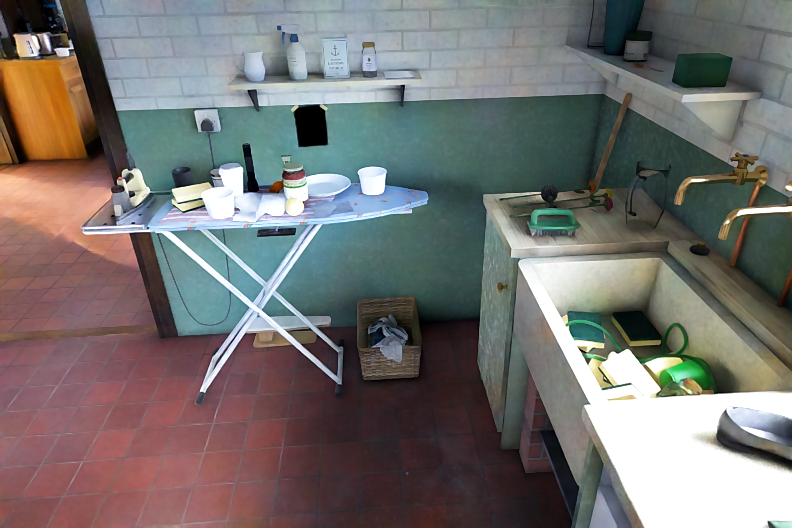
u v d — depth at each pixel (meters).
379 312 2.723
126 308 3.008
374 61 2.101
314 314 2.775
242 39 2.126
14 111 5.053
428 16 2.133
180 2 2.049
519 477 1.992
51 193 4.521
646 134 1.988
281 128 2.304
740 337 1.311
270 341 2.701
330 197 2.125
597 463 1.117
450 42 2.185
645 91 1.980
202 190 2.049
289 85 2.064
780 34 1.332
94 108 2.202
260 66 2.070
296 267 2.635
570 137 2.414
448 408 2.300
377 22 2.130
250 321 2.277
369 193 2.139
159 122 2.257
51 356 2.655
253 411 2.306
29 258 3.536
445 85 2.266
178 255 2.559
